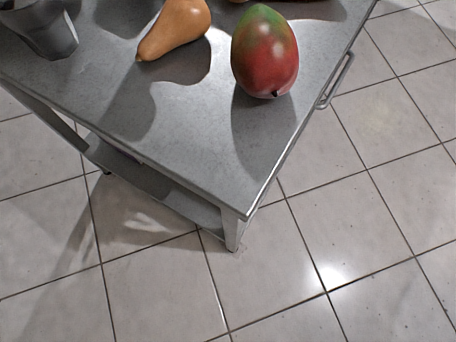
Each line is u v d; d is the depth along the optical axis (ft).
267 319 3.545
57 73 1.393
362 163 4.294
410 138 4.451
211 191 1.193
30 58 1.422
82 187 4.111
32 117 4.501
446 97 4.726
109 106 1.331
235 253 3.816
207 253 3.812
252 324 3.524
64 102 1.336
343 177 4.212
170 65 1.418
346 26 1.521
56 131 2.932
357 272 3.751
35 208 3.996
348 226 3.961
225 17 1.533
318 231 3.932
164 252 3.810
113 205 4.024
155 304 3.589
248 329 3.504
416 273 3.755
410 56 5.017
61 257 3.772
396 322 3.551
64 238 3.858
